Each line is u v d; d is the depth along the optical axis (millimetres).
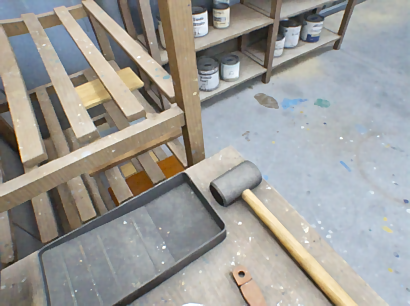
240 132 1871
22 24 900
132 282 418
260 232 480
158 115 551
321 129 1856
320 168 1641
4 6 1294
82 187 726
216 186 485
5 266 589
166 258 450
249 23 1775
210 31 1722
